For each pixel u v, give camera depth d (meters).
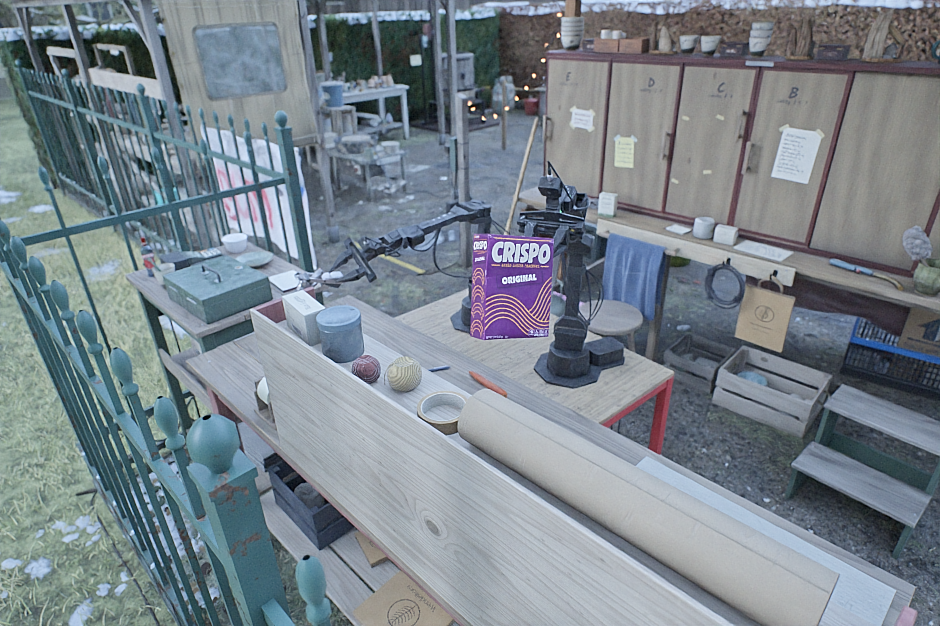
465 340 2.039
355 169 5.985
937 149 2.116
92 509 2.416
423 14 9.326
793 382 2.927
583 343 1.795
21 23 5.747
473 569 0.948
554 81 3.135
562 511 0.804
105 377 1.105
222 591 0.983
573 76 3.042
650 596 0.665
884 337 3.238
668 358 3.106
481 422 0.865
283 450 1.437
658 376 1.814
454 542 0.962
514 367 1.881
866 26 7.074
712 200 2.764
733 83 2.518
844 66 2.204
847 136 2.297
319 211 5.850
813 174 2.422
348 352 1.143
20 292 1.714
